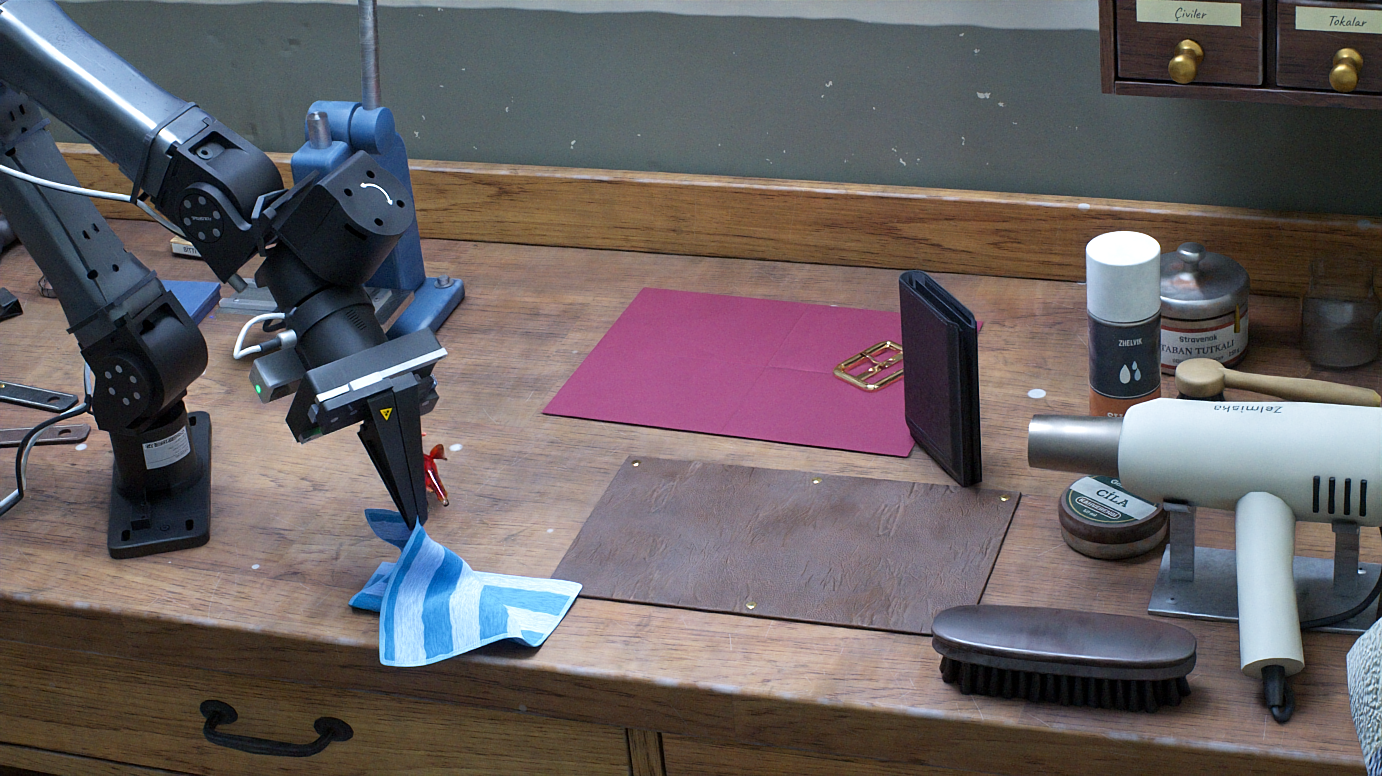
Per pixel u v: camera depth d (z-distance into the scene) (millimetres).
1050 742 1573
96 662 1874
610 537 1800
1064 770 1581
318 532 1847
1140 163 2033
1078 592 1691
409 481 1717
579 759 1763
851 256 2127
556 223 2205
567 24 2139
